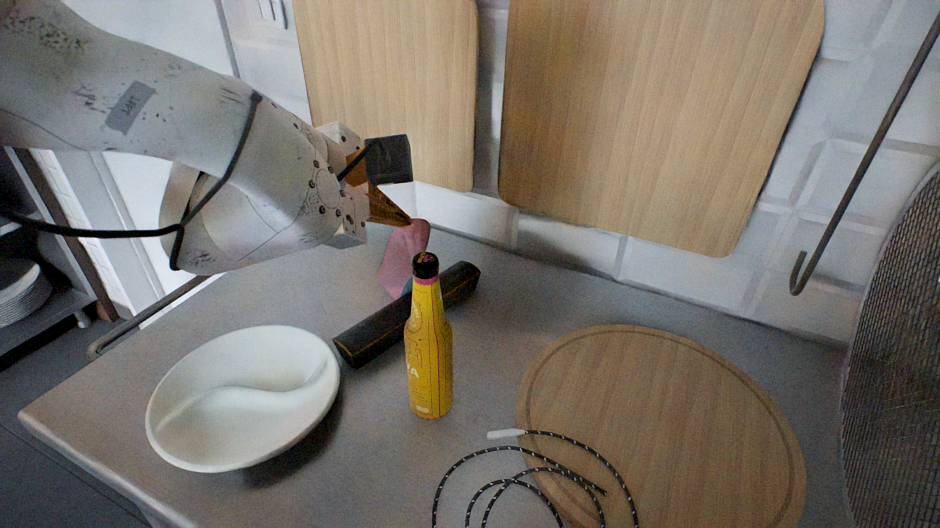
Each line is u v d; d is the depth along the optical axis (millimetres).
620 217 739
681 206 688
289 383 635
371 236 927
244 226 338
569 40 637
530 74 683
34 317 1752
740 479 535
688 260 771
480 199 887
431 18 702
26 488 1418
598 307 781
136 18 1190
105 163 1610
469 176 820
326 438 581
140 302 1871
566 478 531
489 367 675
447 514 513
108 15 1228
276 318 742
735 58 567
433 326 521
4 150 1508
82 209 1598
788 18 526
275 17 863
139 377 647
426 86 765
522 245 900
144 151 265
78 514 1363
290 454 563
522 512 517
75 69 249
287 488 531
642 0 577
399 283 777
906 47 529
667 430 583
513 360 687
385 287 787
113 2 1196
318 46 815
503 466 558
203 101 278
